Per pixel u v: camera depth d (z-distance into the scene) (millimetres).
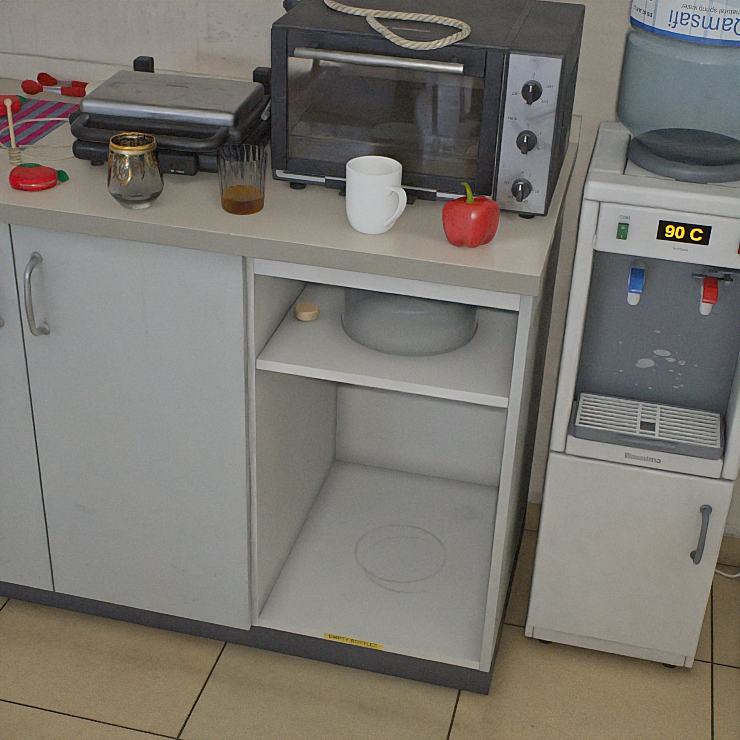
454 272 1723
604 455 2071
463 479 2610
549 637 2319
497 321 2081
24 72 2395
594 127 2201
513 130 1779
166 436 2026
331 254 1757
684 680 2275
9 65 2395
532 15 1908
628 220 1858
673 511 2092
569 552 2187
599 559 2179
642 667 2301
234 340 1900
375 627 2198
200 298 1877
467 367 1937
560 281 2364
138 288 1896
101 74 2356
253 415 1986
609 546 2160
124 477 2092
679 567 2145
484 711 2188
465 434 2553
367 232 1792
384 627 2199
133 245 1860
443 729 2146
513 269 1711
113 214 1830
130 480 2092
